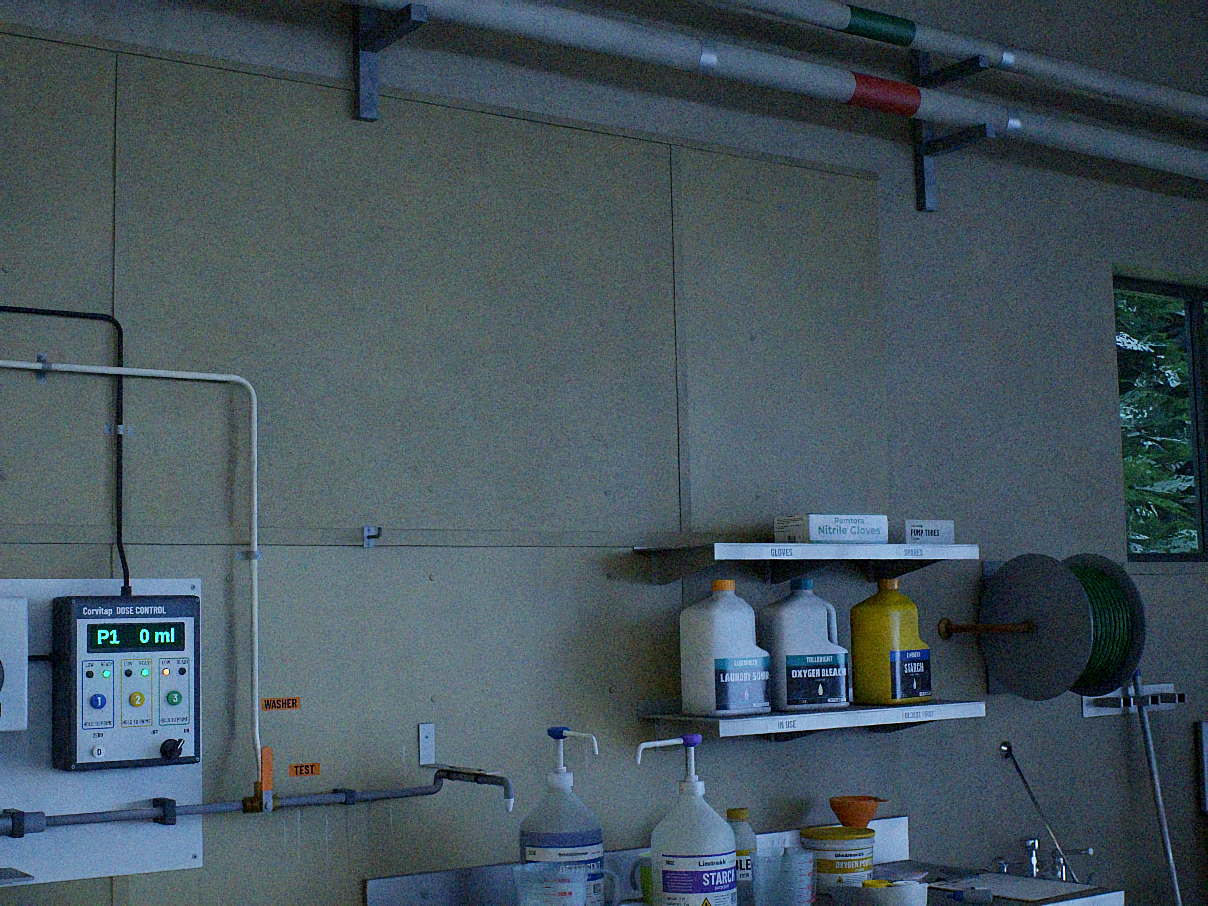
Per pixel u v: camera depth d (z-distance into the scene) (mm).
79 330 2922
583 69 3594
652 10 3715
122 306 2966
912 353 4070
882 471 3971
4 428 2833
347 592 3165
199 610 2901
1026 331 4310
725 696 3378
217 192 3091
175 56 3063
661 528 3591
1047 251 4386
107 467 2928
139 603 2840
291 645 3091
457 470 3323
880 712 3532
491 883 3254
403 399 3270
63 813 2824
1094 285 4481
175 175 3048
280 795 3051
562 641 3424
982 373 4203
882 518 3641
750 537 3717
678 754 3561
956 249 4192
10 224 2870
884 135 4086
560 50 3564
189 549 2998
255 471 3051
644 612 3546
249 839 3010
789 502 3799
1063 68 4185
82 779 2848
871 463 3953
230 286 3087
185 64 3078
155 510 2969
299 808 3069
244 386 3059
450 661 3275
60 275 2911
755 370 3779
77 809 2838
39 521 2852
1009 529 4206
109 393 2942
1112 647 3905
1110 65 4611
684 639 3437
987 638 4056
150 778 2915
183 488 3002
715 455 3692
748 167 3824
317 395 3168
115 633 2811
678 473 3630
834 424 3898
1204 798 4506
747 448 3745
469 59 3434
